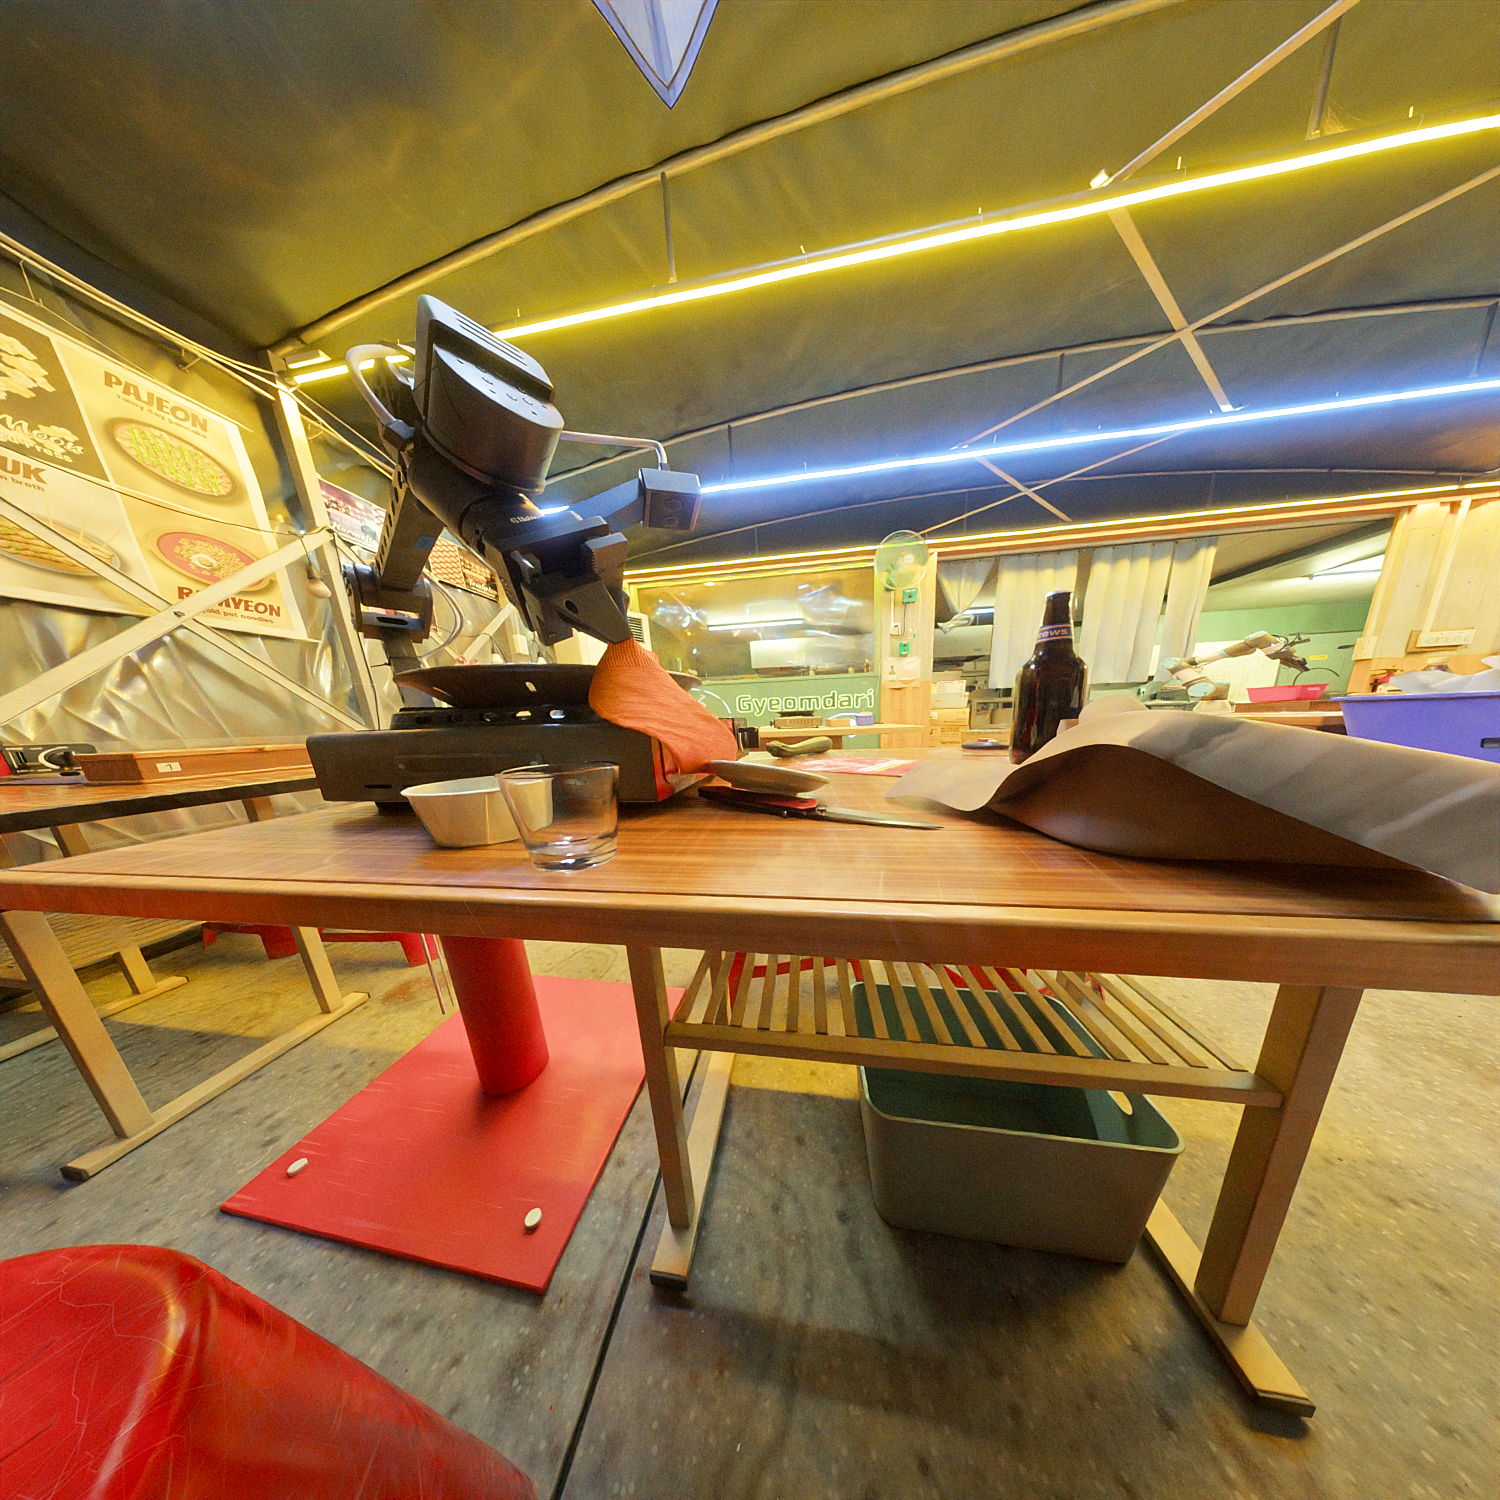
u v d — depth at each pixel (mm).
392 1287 421
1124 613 3048
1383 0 908
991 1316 386
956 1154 405
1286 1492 295
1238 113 1050
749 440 2158
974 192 1179
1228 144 1100
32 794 507
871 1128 431
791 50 920
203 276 1149
